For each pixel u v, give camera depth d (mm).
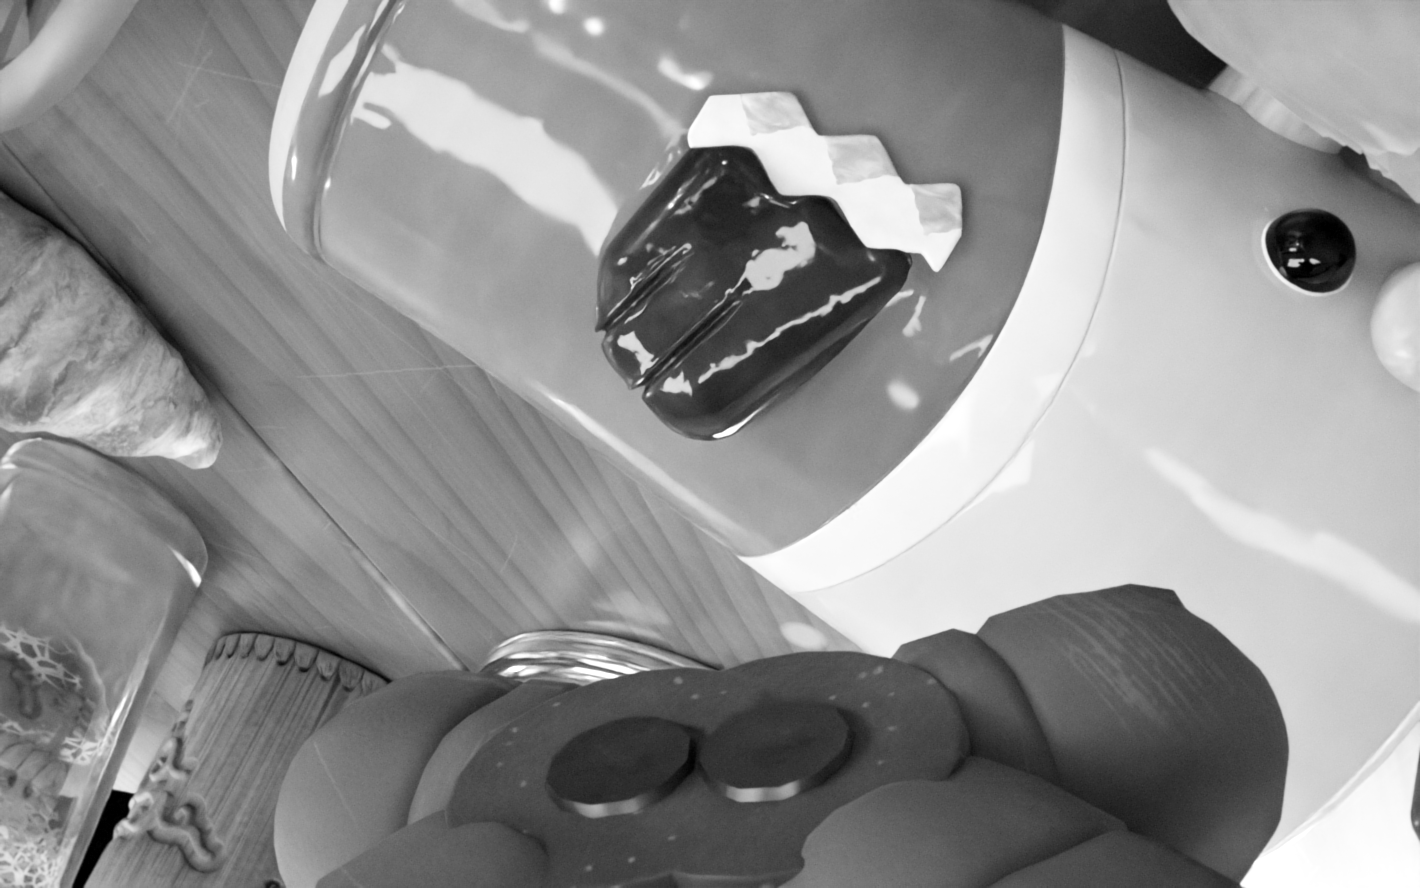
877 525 183
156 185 328
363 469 391
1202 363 171
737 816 70
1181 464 170
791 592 206
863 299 173
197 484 429
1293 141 189
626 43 179
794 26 180
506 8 180
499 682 87
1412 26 78
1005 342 173
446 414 359
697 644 403
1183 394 170
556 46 179
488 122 181
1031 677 75
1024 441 174
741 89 177
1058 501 174
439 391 353
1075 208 174
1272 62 97
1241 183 179
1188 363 171
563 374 194
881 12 182
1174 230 174
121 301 357
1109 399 171
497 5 180
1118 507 172
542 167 181
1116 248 173
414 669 474
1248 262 174
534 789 75
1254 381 170
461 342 204
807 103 177
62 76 228
